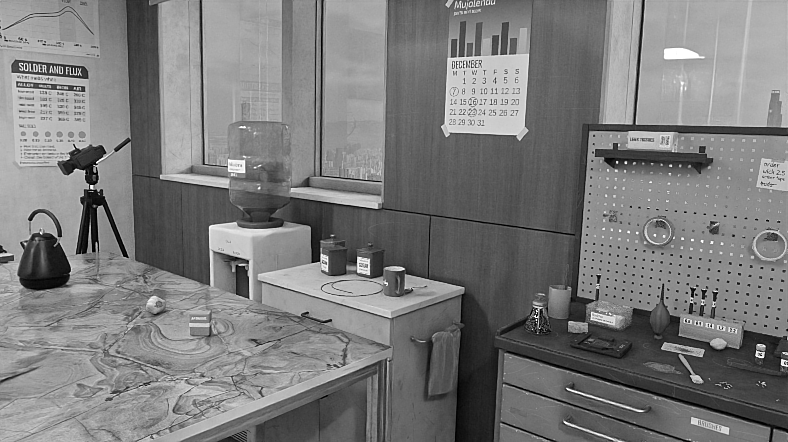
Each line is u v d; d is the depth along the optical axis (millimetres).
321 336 1766
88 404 1291
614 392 1363
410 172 2347
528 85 1986
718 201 1600
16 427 1180
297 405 1453
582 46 1854
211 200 3263
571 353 1438
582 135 1821
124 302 2045
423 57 2251
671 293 1703
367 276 2291
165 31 3474
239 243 2442
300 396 1458
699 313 1576
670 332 1608
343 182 2865
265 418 1380
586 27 1840
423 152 2296
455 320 2171
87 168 3141
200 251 3387
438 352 2007
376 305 1944
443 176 2247
